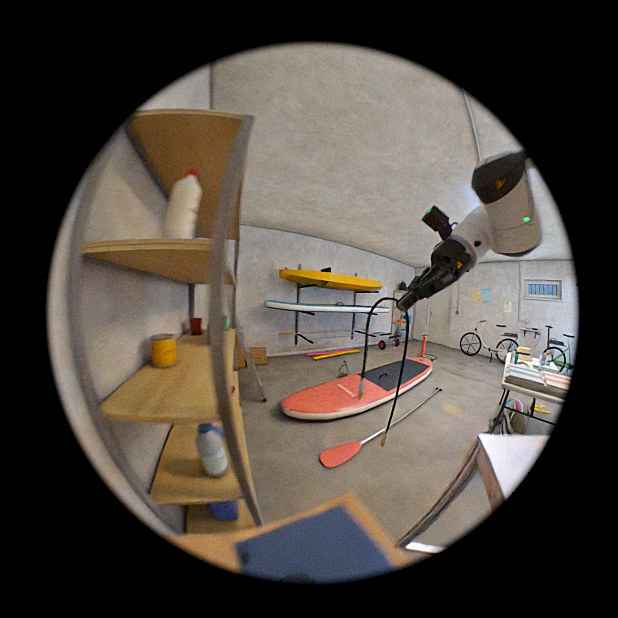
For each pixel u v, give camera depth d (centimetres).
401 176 132.5
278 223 286.2
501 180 10.5
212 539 9.2
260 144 103.9
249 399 180.0
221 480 41.2
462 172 95.3
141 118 13.9
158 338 50.3
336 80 46.0
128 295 39.6
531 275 197.1
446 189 129.0
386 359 342.9
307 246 348.9
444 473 71.0
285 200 207.2
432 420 135.8
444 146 76.5
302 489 76.1
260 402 177.1
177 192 27.6
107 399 22.7
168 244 25.8
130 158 22.0
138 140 19.9
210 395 40.8
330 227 297.9
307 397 170.0
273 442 118.5
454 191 126.8
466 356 328.8
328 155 120.0
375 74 37.5
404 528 41.6
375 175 140.4
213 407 35.8
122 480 16.6
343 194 186.3
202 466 44.8
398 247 363.4
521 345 223.0
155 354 47.8
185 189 28.3
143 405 27.5
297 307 272.8
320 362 322.5
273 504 63.0
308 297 362.3
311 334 374.6
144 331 51.2
